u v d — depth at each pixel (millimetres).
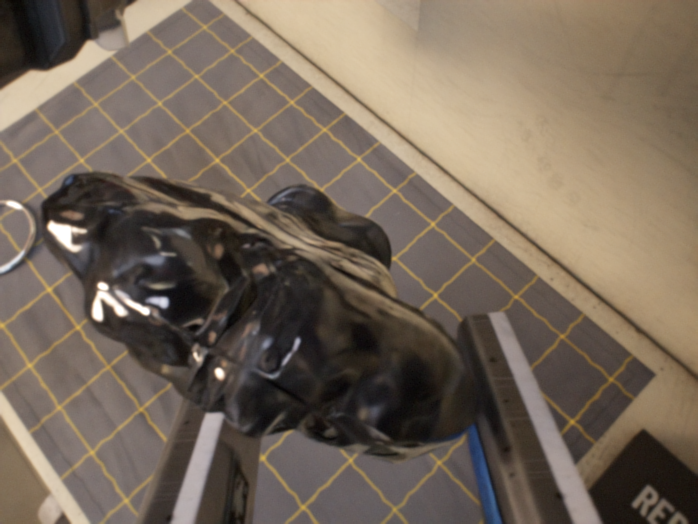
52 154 558
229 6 626
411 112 512
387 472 425
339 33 515
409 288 482
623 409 435
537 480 72
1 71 247
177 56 600
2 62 245
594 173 383
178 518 72
